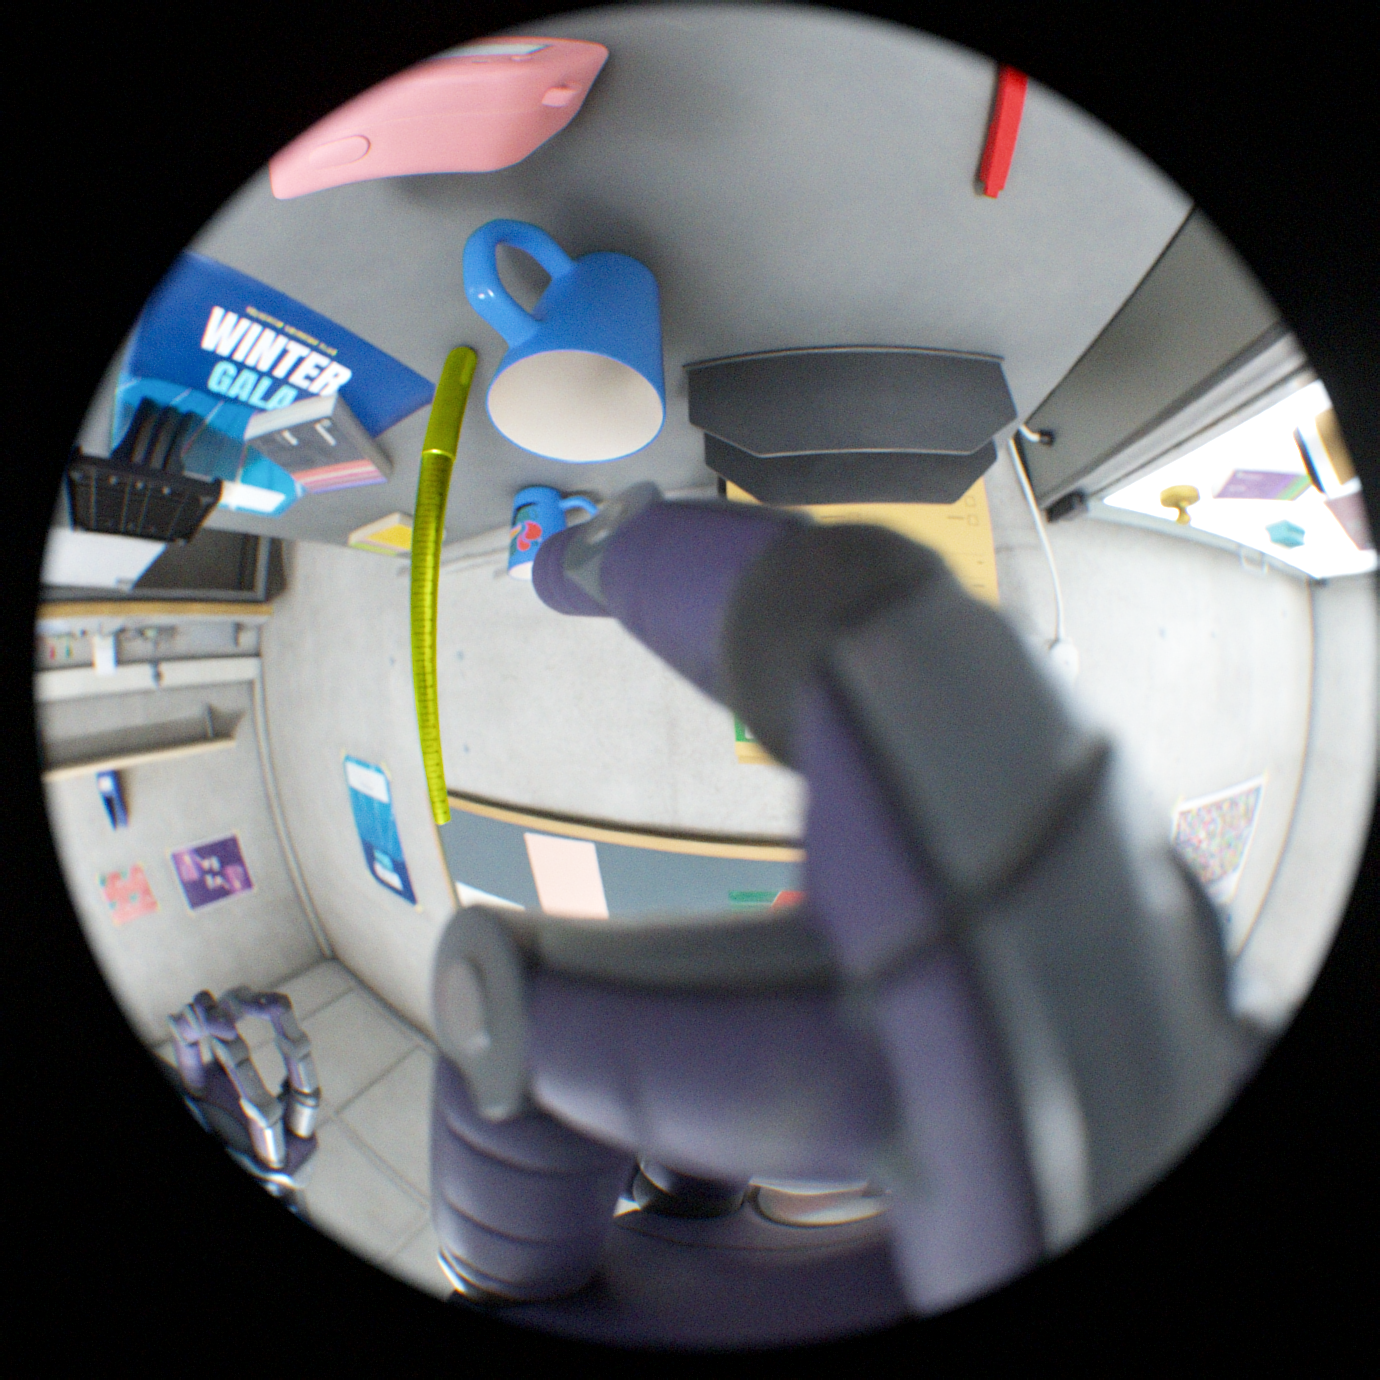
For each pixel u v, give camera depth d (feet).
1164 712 1.132
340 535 1.447
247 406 0.373
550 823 1.939
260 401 0.393
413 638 0.614
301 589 2.877
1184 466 0.515
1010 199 0.171
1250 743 0.838
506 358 0.382
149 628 1.184
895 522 0.932
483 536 2.021
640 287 0.439
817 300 0.561
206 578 2.404
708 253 0.448
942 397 0.657
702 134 0.185
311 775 3.021
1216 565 0.921
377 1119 1.378
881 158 0.189
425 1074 2.434
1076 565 1.262
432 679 0.642
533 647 1.958
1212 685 0.992
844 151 0.193
